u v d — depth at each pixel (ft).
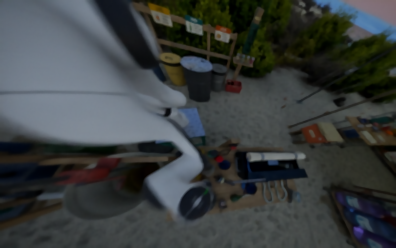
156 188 0.567
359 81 10.688
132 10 0.365
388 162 7.312
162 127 0.495
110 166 1.490
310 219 4.361
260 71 8.738
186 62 3.991
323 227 4.335
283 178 1.807
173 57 4.753
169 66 4.846
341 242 4.224
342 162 6.569
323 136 4.629
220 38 4.467
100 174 1.261
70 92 0.248
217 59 7.378
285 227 3.982
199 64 4.146
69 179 1.073
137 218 3.111
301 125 7.381
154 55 0.489
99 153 3.650
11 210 2.064
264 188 2.202
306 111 8.467
